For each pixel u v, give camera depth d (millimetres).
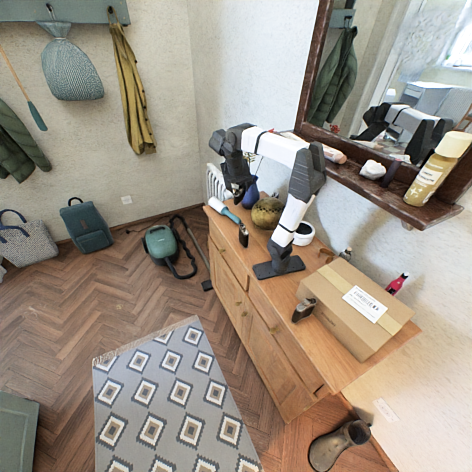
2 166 1457
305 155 509
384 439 1030
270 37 903
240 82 1186
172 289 1741
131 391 1238
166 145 1972
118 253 2013
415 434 863
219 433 1114
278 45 879
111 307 1620
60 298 1669
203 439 1097
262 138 589
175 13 1470
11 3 1108
